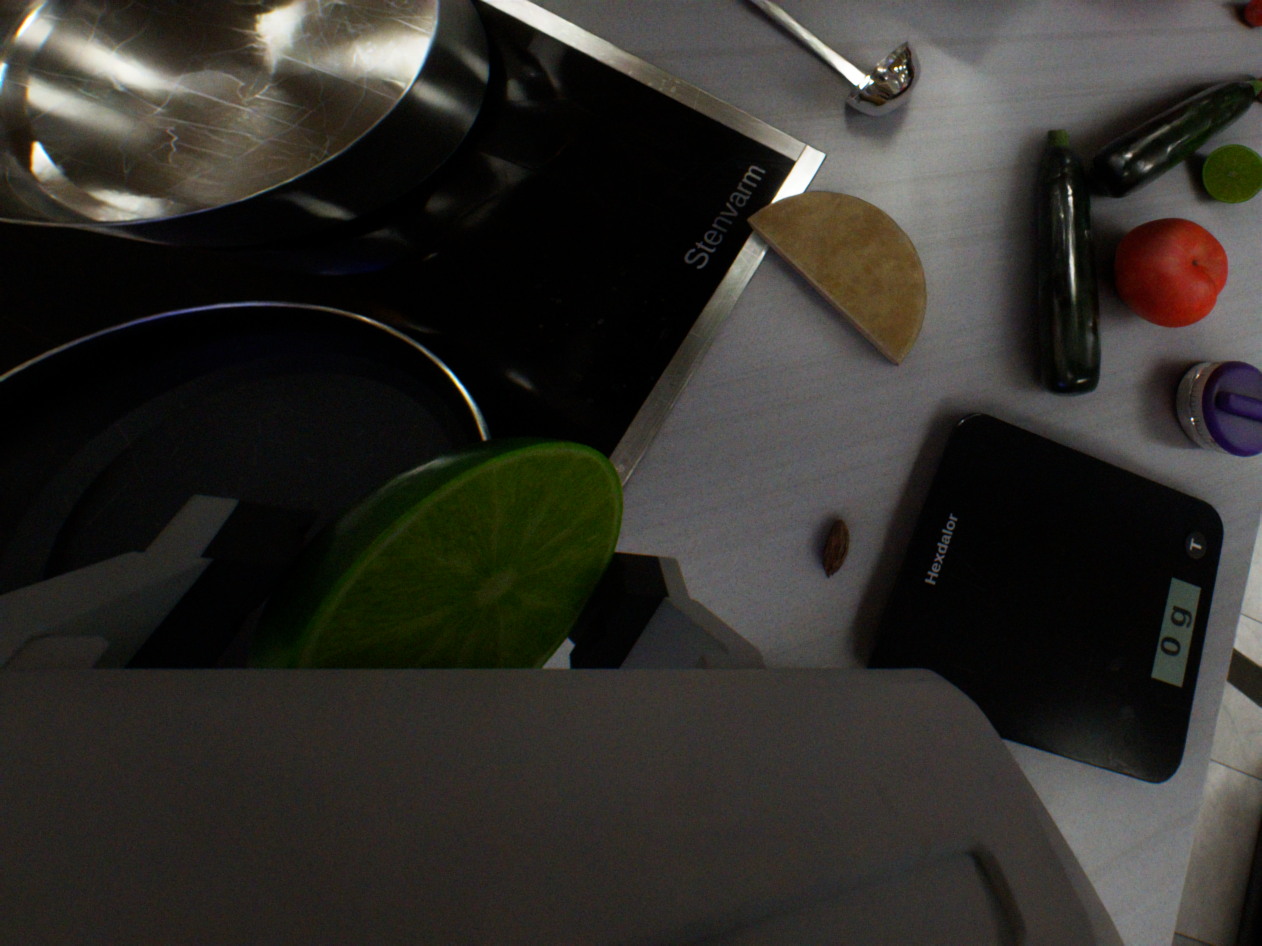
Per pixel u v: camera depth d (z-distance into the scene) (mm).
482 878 55
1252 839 1214
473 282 326
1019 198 442
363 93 331
